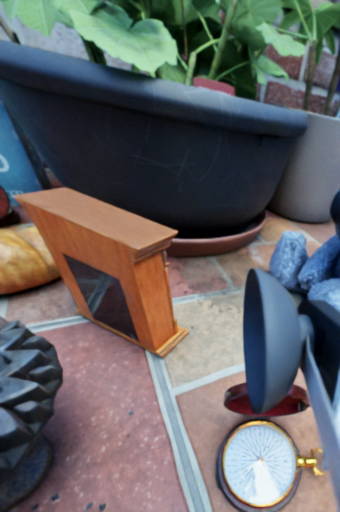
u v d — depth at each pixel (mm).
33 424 89
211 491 144
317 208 494
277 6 246
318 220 519
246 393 129
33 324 209
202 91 189
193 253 328
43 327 210
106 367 191
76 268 174
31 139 244
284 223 498
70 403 166
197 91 187
